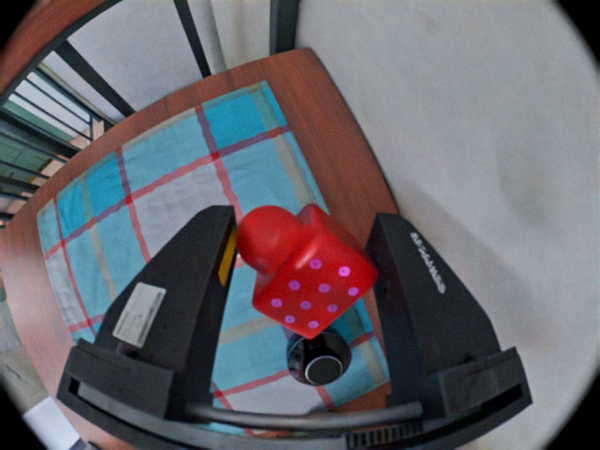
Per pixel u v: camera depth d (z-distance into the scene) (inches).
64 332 5.72
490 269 4.26
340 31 5.74
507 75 2.17
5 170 22.60
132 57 28.19
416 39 3.56
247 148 7.16
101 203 6.47
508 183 3.14
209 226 3.44
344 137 7.55
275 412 6.45
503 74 2.23
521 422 2.67
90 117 32.45
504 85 2.33
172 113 7.04
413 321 2.33
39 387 15.97
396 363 2.49
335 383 6.77
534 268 2.89
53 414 14.19
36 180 33.00
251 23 13.30
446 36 2.84
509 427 3.15
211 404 2.32
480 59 2.49
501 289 3.97
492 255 4.10
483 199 3.95
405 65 4.35
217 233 3.33
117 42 22.96
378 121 6.65
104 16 16.59
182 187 6.85
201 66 8.35
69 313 5.85
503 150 2.99
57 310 5.78
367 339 7.02
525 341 3.16
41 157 31.07
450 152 4.43
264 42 12.96
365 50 5.32
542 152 2.16
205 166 6.98
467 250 4.98
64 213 6.21
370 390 6.85
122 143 6.76
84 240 6.27
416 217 6.89
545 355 2.44
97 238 6.35
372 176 7.53
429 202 5.96
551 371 2.13
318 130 7.48
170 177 6.84
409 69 4.31
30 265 5.70
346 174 7.44
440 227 5.85
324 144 7.45
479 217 4.24
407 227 3.65
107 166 6.60
